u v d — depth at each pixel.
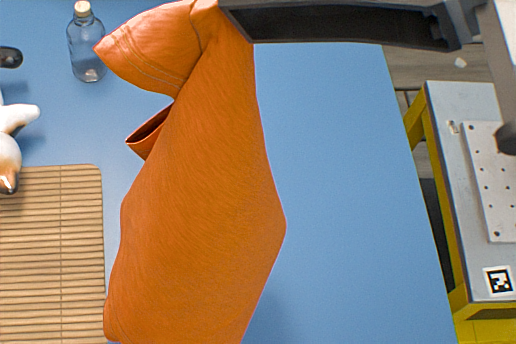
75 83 0.698
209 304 0.436
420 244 0.621
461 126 0.959
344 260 0.614
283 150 0.664
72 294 0.593
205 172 0.325
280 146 0.666
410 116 1.065
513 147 0.170
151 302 0.443
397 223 0.630
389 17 0.223
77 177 0.645
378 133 0.675
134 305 0.462
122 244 0.488
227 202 0.344
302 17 0.246
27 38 0.725
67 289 0.595
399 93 1.559
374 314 0.591
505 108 0.171
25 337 0.576
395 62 1.600
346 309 0.593
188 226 0.363
